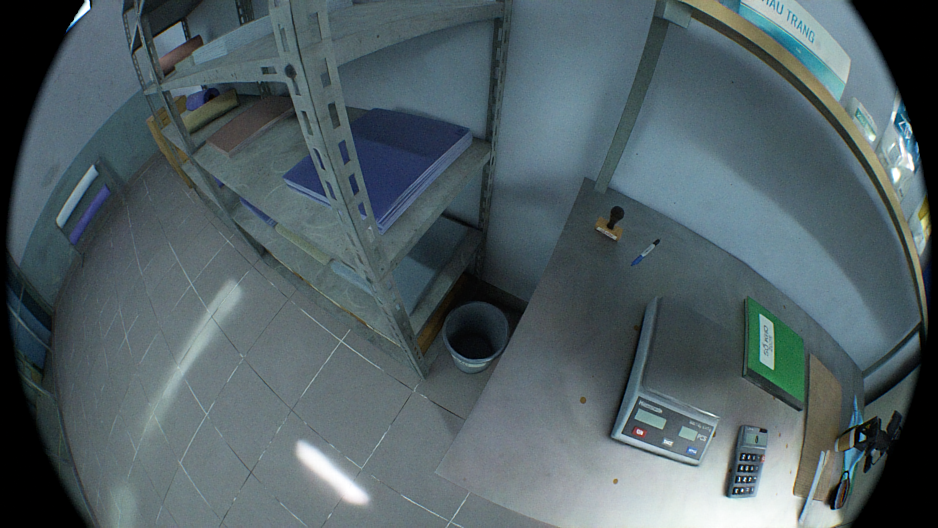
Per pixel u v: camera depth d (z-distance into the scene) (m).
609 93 0.504
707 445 0.294
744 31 0.122
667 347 0.369
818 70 0.084
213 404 0.994
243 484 0.800
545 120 0.637
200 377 1.058
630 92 0.433
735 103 0.343
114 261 1.418
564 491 0.307
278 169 0.688
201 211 1.768
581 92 0.537
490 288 1.368
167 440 0.786
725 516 0.224
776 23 0.093
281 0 0.137
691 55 0.338
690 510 0.255
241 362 1.151
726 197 0.494
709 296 0.489
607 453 0.336
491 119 0.698
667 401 0.335
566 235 0.563
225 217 1.613
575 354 0.427
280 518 0.748
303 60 0.190
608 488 0.304
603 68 0.468
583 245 0.551
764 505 0.201
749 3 0.103
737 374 0.386
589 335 0.445
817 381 0.323
